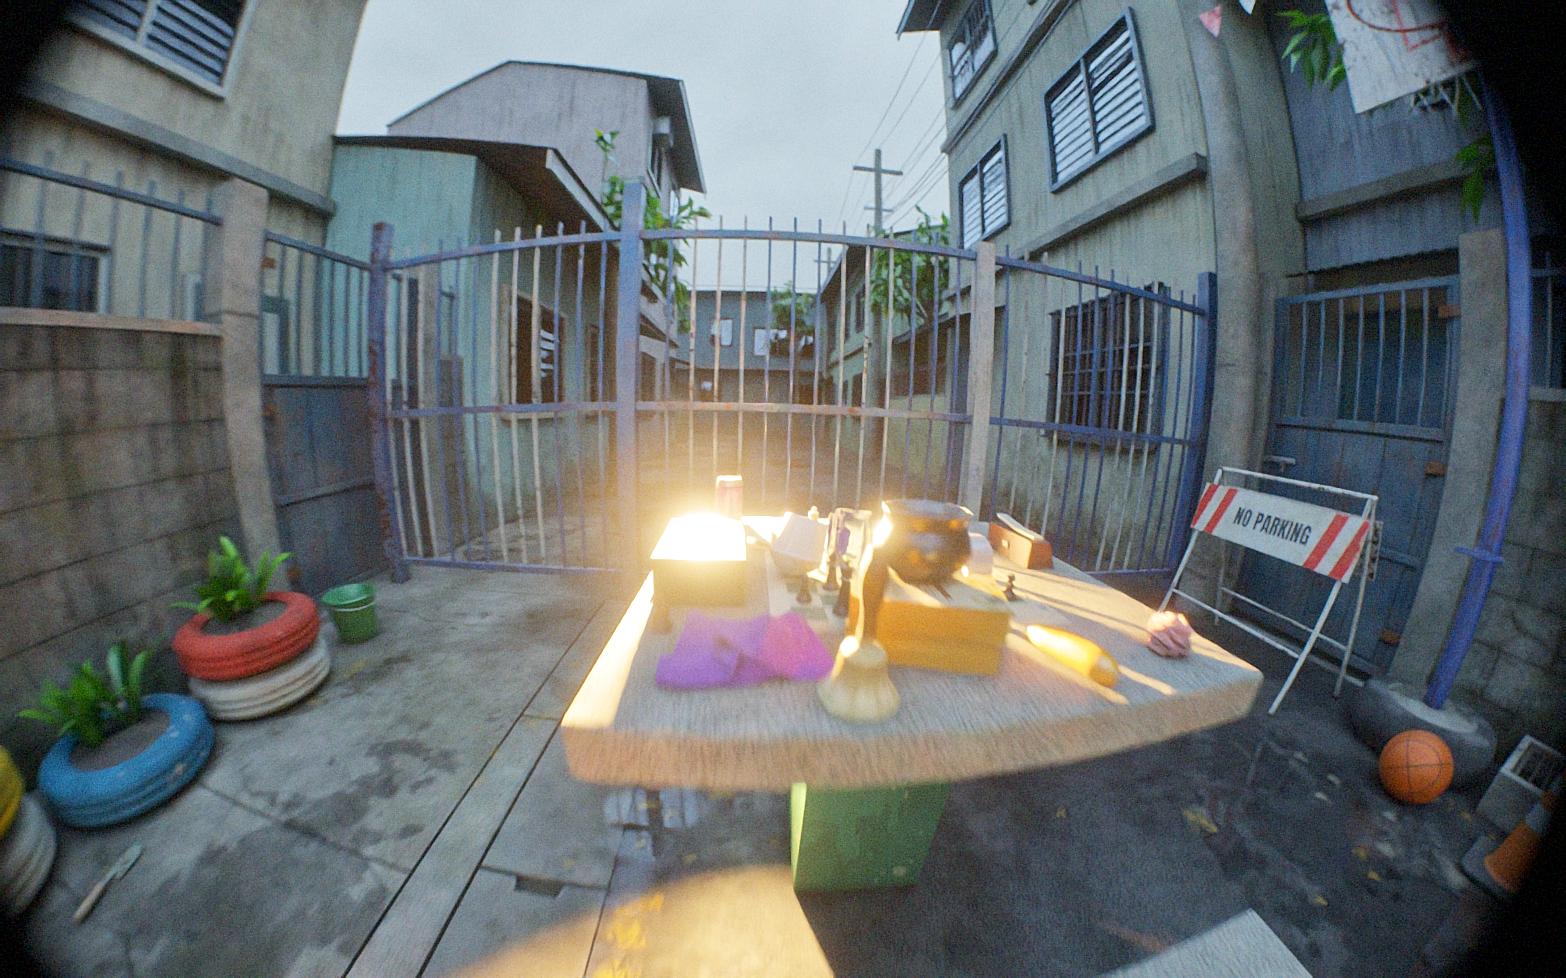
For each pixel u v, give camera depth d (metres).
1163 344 2.435
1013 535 0.850
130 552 0.819
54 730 0.467
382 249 1.874
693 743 0.365
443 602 2.116
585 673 1.627
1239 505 1.520
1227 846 0.689
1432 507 0.849
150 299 1.377
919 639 0.467
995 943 0.632
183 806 0.606
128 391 0.781
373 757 1.016
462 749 1.134
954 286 5.679
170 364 0.929
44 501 0.519
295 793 0.802
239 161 1.635
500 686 1.479
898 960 0.628
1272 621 1.676
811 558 0.717
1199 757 1.017
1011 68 3.500
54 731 0.467
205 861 0.512
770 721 0.385
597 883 0.788
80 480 0.637
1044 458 4.048
